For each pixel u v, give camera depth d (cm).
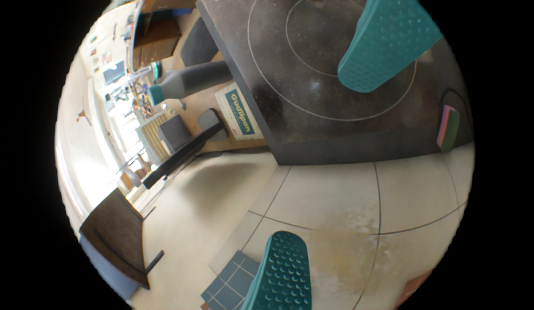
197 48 30.4
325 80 11.0
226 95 37.9
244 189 33.4
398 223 6.8
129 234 17.0
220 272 10.9
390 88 7.1
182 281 9.8
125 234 14.4
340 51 8.3
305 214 17.4
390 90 7.3
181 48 33.5
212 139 58.0
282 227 17.1
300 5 6.5
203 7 13.3
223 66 27.0
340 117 12.5
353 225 11.6
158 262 13.8
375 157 17.5
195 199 39.0
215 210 29.8
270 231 17.2
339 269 7.3
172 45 109.7
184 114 63.1
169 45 104.6
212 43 27.2
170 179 69.8
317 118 14.2
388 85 7.1
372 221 10.2
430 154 7.7
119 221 16.1
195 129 65.7
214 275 12.3
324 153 23.7
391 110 8.2
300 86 12.9
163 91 17.1
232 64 21.6
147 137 74.4
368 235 8.9
